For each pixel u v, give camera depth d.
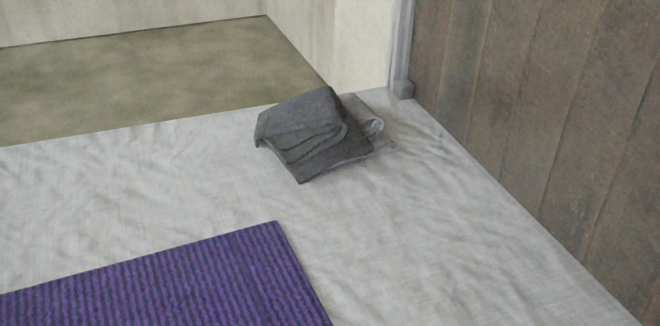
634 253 0.620
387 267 0.690
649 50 0.555
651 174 0.580
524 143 0.762
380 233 0.739
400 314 0.633
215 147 0.890
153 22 3.415
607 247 0.656
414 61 1.006
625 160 0.608
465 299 0.653
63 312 0.618
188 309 0.625
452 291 0.662
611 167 0.628
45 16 3.168
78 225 0.737
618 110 0.604
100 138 0.903
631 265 0.627
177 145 0.892
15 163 0.843
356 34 1.379
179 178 0.824
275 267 0.680
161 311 0.622
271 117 0.894
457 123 0.910
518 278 0.681
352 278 0.674
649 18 0.549
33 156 0.859
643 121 0.577
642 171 0.590
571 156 0.683
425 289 0.663
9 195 0.783
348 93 0.965
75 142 0.892
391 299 0.650
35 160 0.850
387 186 0.821
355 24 1.373
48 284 0.650
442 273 0.685
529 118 0.742
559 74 0.676
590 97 0.638
